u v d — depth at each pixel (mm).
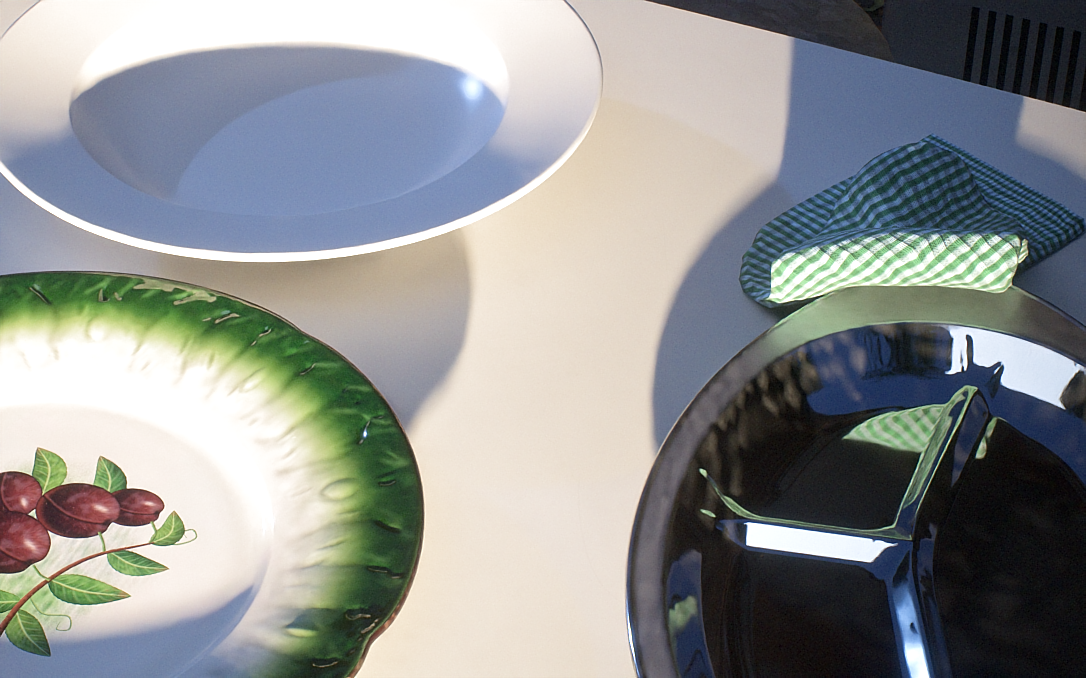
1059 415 674
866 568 629
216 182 781
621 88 839
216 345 692
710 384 671
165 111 818
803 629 611
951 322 693
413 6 845
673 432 654
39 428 675
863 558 631
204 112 817
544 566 635
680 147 806
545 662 604
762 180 788
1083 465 660
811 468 664
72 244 766
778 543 636
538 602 623
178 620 609
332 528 627
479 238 764
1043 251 745
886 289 708
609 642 610
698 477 642
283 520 634
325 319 729
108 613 611
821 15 1529
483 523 650
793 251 698
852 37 1508
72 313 705
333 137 802
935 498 647
